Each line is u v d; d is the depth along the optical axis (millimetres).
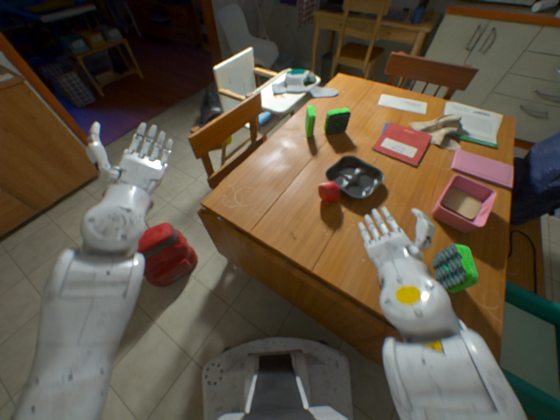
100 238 292
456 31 1677
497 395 176
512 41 1558
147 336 1183
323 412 328
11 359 1136
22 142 1375
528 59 1572
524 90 1685
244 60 1307
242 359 842
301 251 650
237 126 907
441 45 1775
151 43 3825
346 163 856
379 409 990
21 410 215
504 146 904
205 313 1243
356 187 787
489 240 657
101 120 2433
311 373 773
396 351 244
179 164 1980
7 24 2904
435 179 806
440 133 914
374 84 1239
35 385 224
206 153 841
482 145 910
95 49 2513
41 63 3419
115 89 2855
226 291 1312
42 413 213
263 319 1218
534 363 645
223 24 2038
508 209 720
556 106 1655
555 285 1287
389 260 373
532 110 1734
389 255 382
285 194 781
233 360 819
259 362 701
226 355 811
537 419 621
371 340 641
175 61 3341
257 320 1216
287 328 1189
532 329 696
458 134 946
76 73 2417
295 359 703
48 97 1674
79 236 1561
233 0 2612
